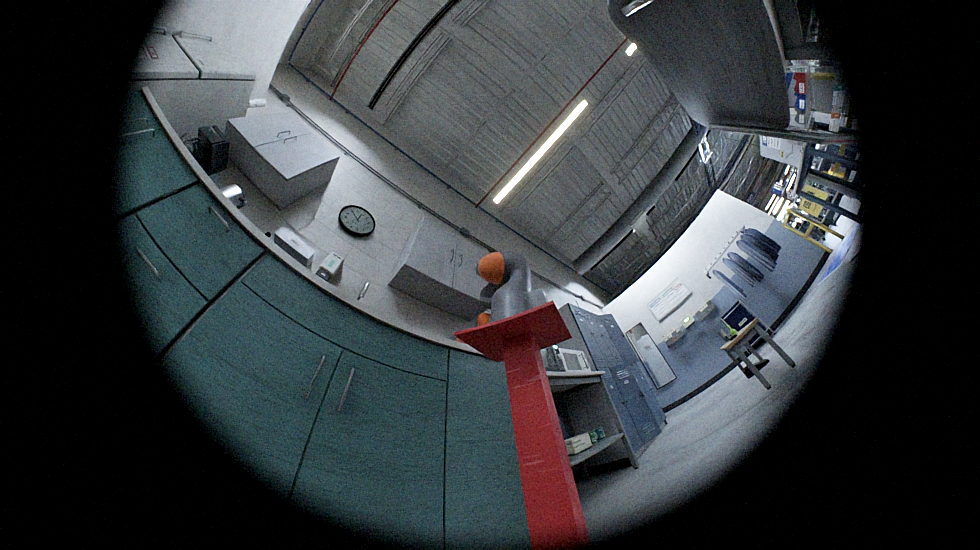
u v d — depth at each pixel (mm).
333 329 424
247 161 802
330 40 2796
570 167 4378
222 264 260
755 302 1258
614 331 2036
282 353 257
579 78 3586
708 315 1869
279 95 1622
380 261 1389
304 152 1161
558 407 1085
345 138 2293
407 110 3595
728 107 200
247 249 356
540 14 3012
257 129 868
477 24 3079
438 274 1329
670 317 2458
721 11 91
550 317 502
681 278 2729
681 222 5584
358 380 348
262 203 871
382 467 170
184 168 240
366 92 3347
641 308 3084
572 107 3833
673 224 5625
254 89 1169
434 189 3131
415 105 3575
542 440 228
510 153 4158
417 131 3778
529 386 366
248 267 352
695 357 1610
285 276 419
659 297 2896
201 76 360
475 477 229
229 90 598
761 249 1422
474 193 4361
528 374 399
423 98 3539
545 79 3586
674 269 2970
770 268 1211
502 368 702
